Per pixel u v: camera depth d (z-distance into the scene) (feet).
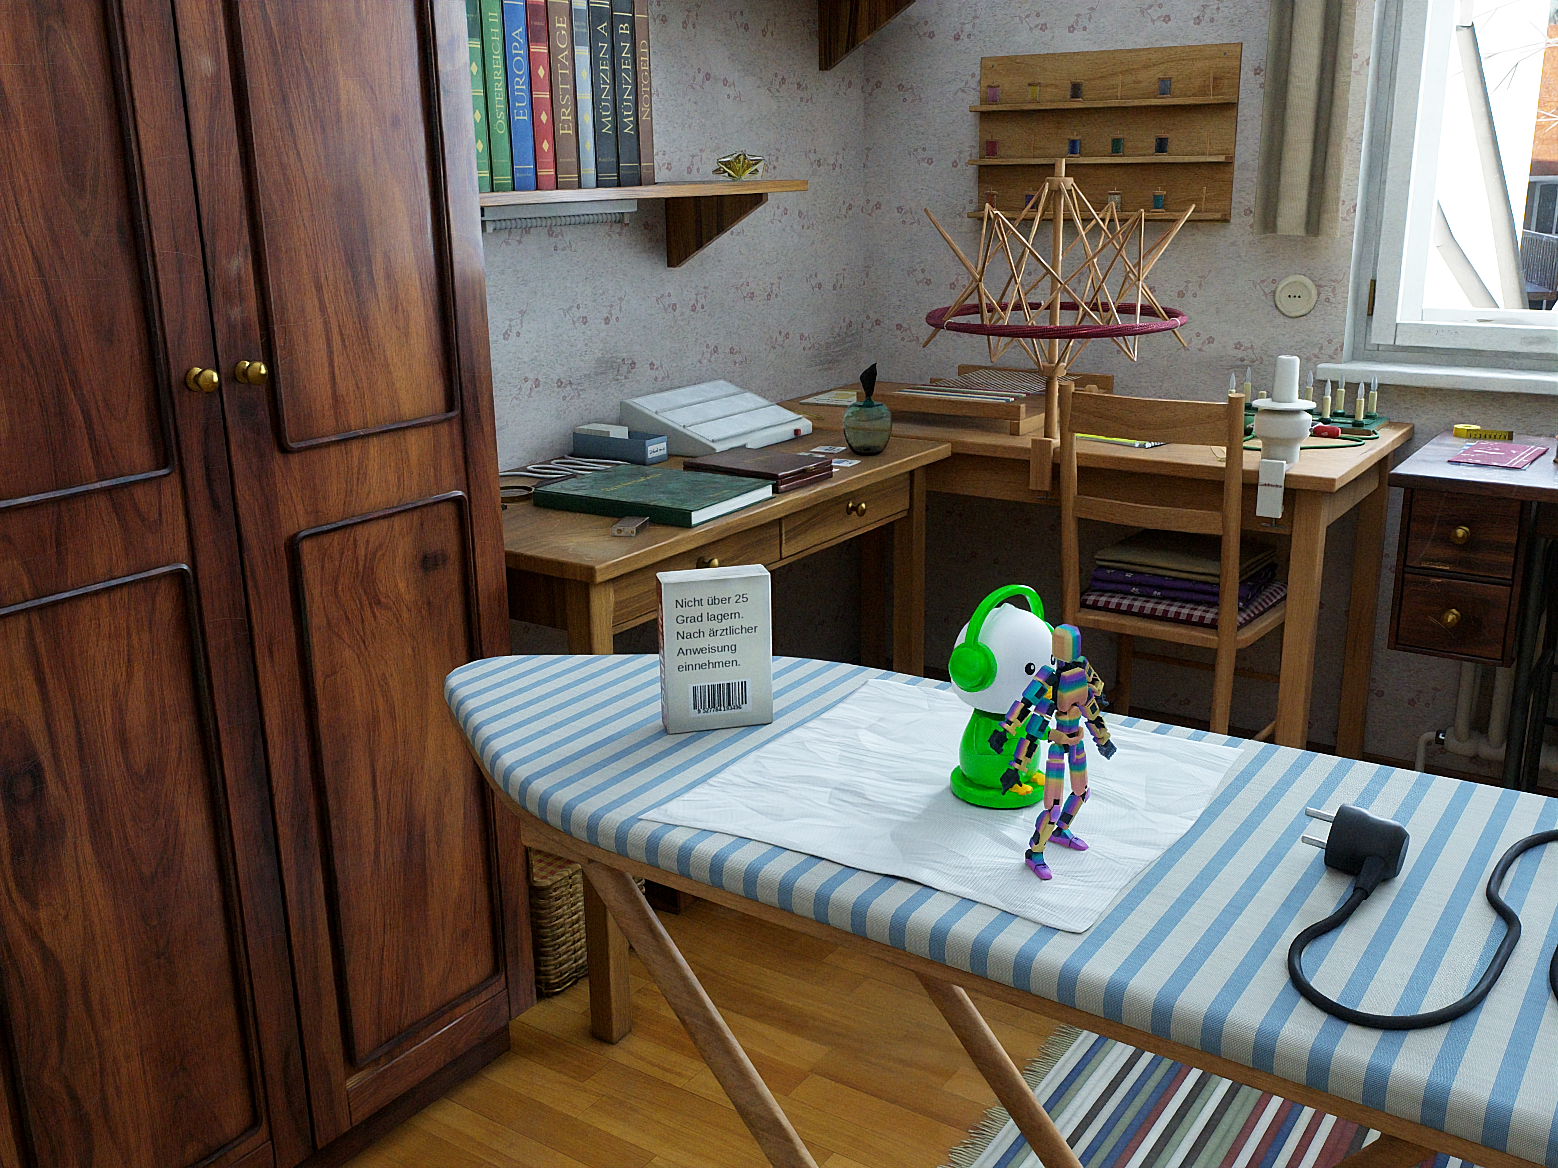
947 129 10.673
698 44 9.317
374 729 5.934
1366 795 2.961
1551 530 7.338
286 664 5.510
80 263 4.638
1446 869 2.652
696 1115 6.644
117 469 4.844
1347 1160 2.997
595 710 3.490
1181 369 10.132
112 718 4.962
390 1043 6.230
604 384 9.050
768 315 10.388
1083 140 10.091
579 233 8.669
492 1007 6.758
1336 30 8.905
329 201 5.381
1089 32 9.925
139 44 4.679
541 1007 7.513
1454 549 7.618
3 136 4.385
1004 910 2.531
